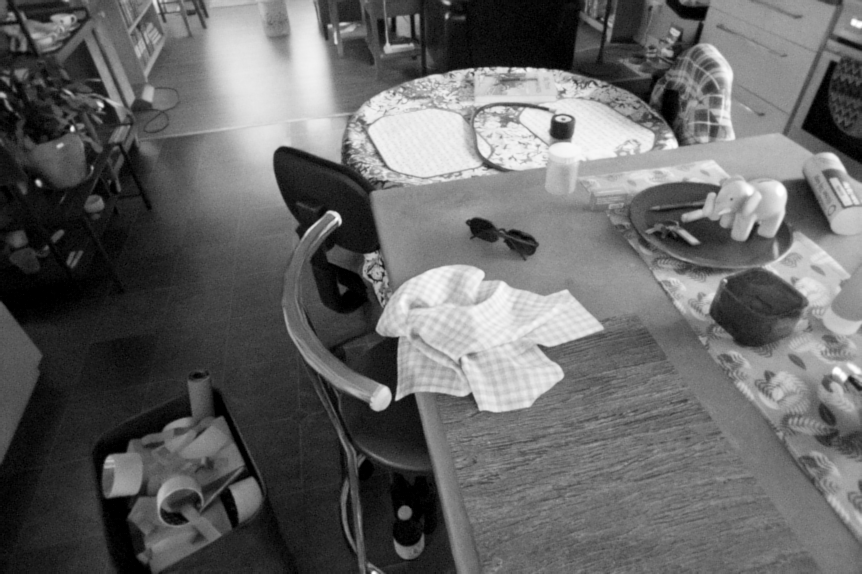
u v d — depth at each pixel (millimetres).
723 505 581
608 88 1798
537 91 1775
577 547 554
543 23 3563
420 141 1590
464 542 565
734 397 689
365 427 998
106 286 2325
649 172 1114
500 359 716
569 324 791
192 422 1233
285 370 1933
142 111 3739
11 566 1452
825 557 541
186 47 4776
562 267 896
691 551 547
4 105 2003
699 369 725
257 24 5234
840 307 741
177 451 1154
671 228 947
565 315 809
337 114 3573
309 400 1830
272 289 2270
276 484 1603
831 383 699
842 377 677
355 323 2099
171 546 1016
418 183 1396
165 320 2152
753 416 667
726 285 847
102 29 3302
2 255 2231
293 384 1884
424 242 962
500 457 634
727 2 2638
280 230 2594
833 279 848
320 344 756
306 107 3686
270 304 2200
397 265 916
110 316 2181
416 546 1370
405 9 3739
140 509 1073
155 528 1055
